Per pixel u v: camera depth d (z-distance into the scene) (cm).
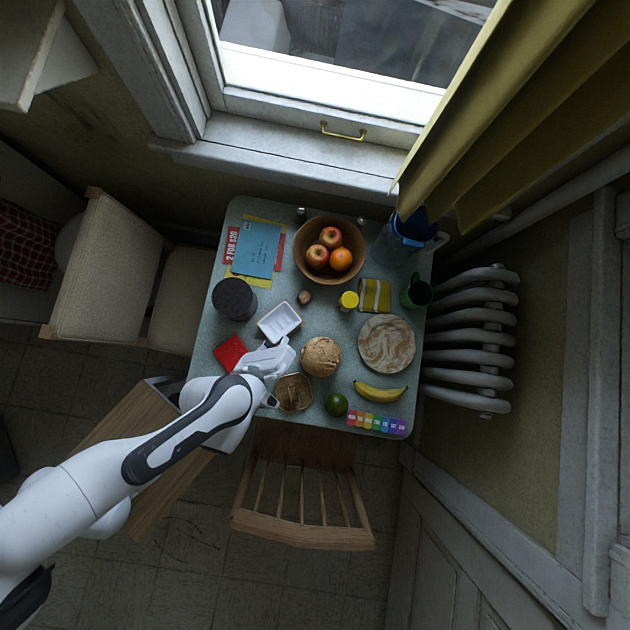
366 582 160.3
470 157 64.2
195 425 58.6
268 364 80.4
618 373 66.3
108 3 54.1
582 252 79.2
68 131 97.8
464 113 53.2
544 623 73.6
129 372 168.7
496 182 70.2
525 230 105.3
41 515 45.8
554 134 54.4
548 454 80.4
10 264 107.4
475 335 91.6
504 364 89.2
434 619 117.7
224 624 153.4
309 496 164.9
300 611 156.4
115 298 101.5
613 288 69.2
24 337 168.1
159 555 156.2
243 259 105.1
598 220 72.6
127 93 77.2
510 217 92.7
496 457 99.1
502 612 86.3
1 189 105.9
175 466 112.3
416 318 106.6
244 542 159.6
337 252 99.8
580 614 63.6
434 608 119.0
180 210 144.7
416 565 139.3
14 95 51.5
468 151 65.3
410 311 106.8
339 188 99.1
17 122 97.9
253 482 164.2
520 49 40.7
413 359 104.3
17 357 166.3
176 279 129.8
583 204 83.9
